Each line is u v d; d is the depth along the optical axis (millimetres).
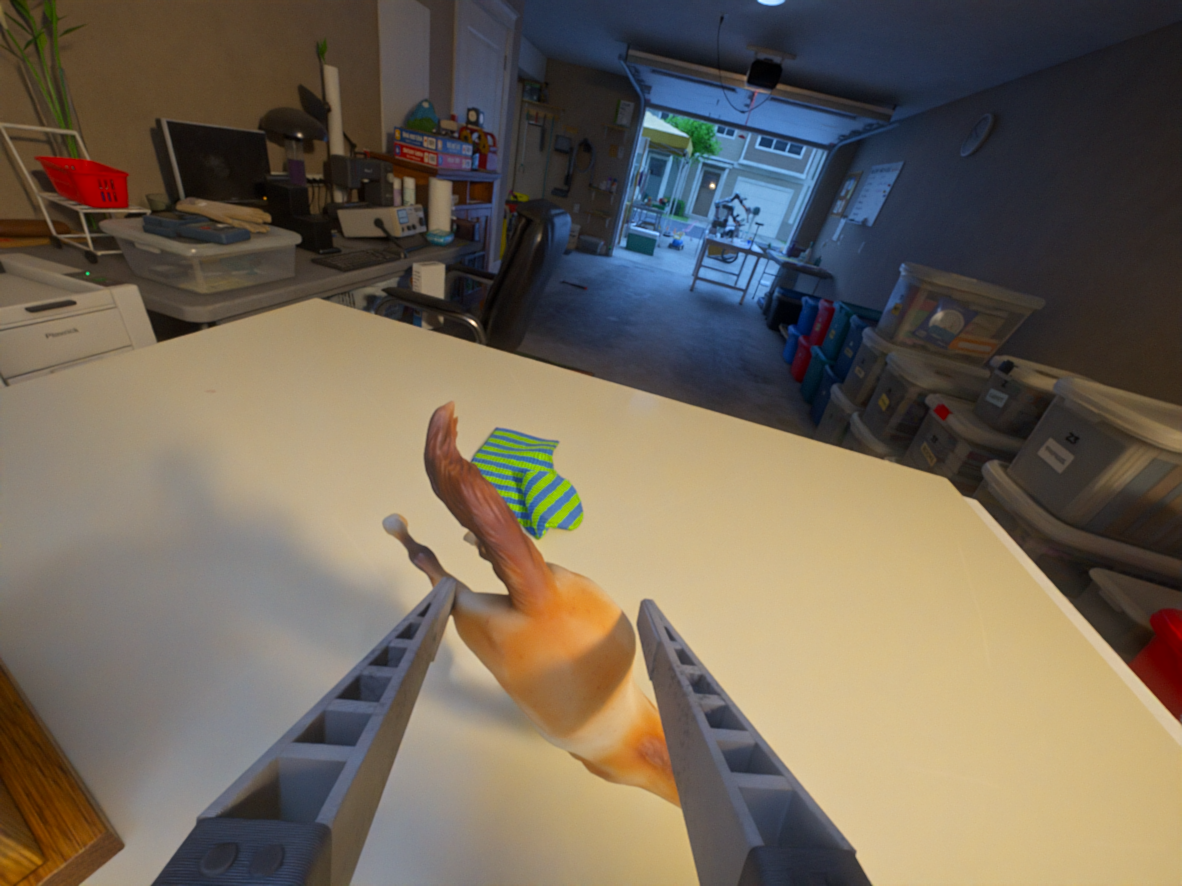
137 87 1510
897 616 499
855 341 3007
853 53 3511
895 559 587
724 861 89
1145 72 2221
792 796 95
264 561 390
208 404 555
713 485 644
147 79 1530
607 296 5290
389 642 124
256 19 1810
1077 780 379
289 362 681
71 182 1169
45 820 218
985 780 362
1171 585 1307
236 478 463
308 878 68
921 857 307
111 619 325
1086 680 478
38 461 428
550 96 6752
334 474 499
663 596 452
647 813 295
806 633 451
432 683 335
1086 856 330
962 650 477
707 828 98
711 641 419
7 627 307
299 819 89
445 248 2297
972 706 420
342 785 81
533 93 6673
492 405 702
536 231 1633
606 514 540
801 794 94
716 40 4001
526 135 7075
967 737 391
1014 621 534
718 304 6264
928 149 4200
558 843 272
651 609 166
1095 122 2426
